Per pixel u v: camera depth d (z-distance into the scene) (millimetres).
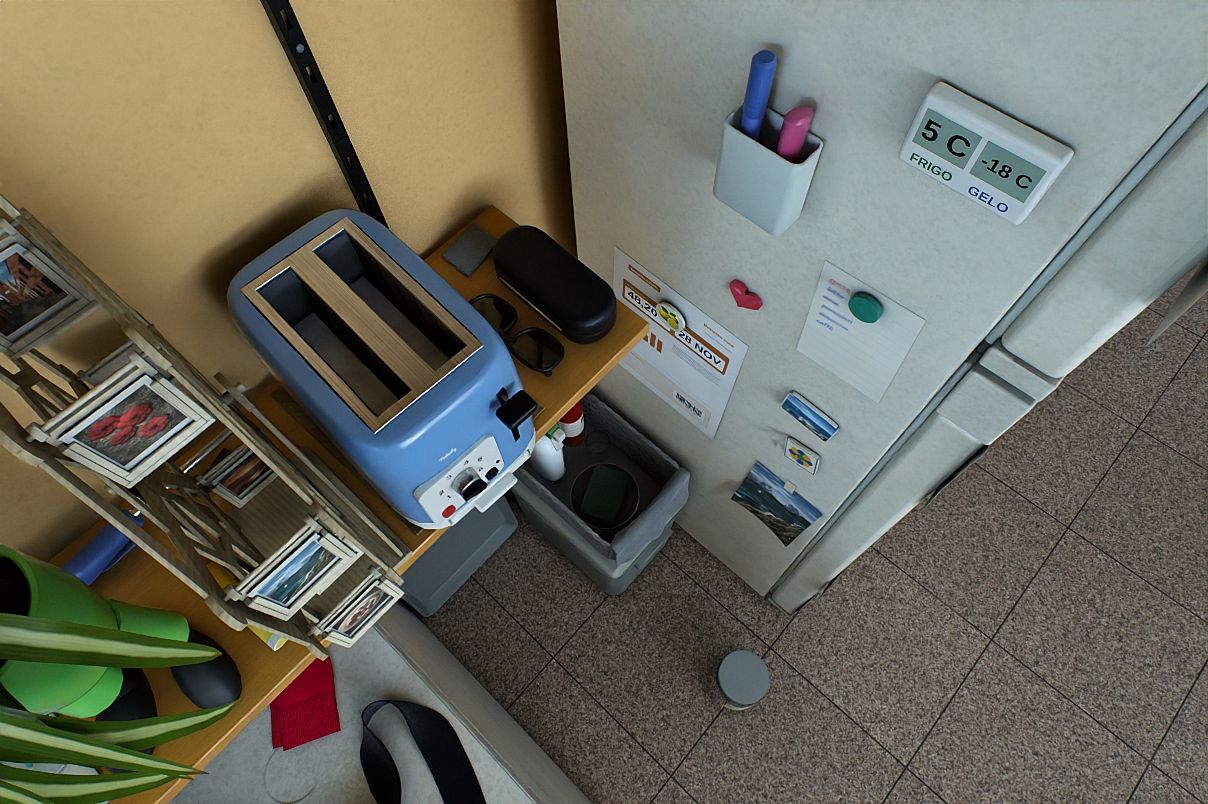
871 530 990
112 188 580
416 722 777
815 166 597
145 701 678
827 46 524
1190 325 1841
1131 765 1437
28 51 488
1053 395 1769
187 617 722
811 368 819
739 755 1454
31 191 539
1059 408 1755
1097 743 1454
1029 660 1519
